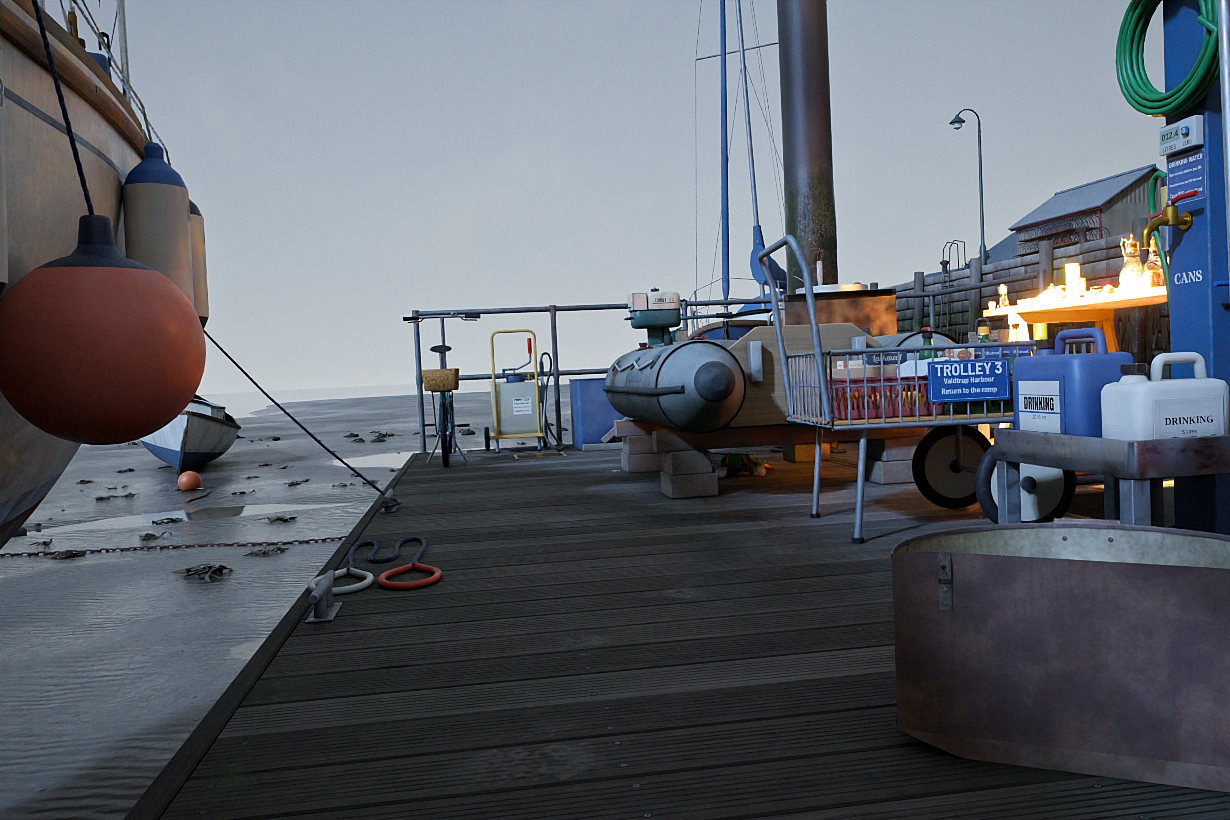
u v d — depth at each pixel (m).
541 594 2.328
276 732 1.480
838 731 1.374
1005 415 2.775
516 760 1.326
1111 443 2.121
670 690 1.585
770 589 2.267
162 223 2.267
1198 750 1.139
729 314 6.919
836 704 1.482
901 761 1.262
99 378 1.555
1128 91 2.475
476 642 1.931
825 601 2.127
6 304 1.569
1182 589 1.136
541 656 1.814
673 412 3.630
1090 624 1.182
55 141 1.792
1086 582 1.181
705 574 2.465
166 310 1.634
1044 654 1.207
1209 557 1.324
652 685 1.615
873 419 2.765
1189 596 1.133
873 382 2.782
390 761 1.344
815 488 3.277
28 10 1.695
